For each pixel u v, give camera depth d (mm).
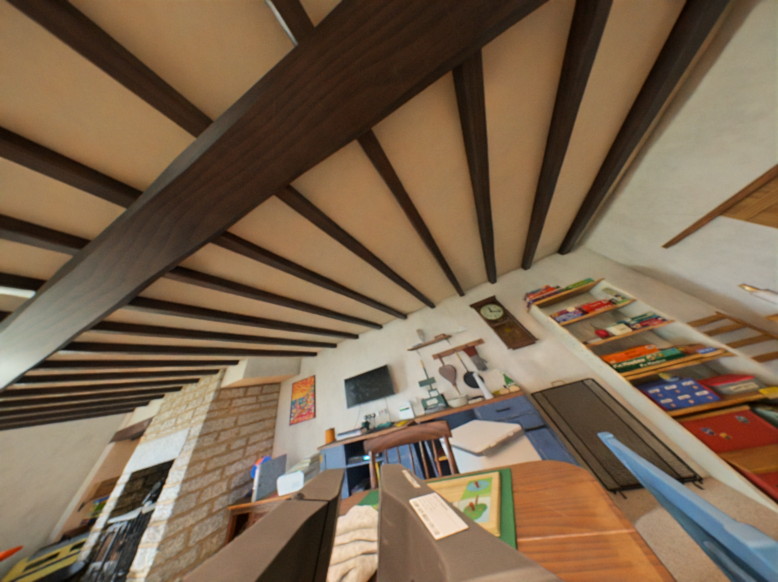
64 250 744
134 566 1445
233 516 1735
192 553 1545
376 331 2714
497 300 2045
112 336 1369
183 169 556
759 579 305
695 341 1203
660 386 1115
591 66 686
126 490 2048
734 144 885
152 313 1274
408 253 1454
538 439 1209
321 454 1728
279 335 2114
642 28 682
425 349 2226
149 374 2001
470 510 418
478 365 1832
